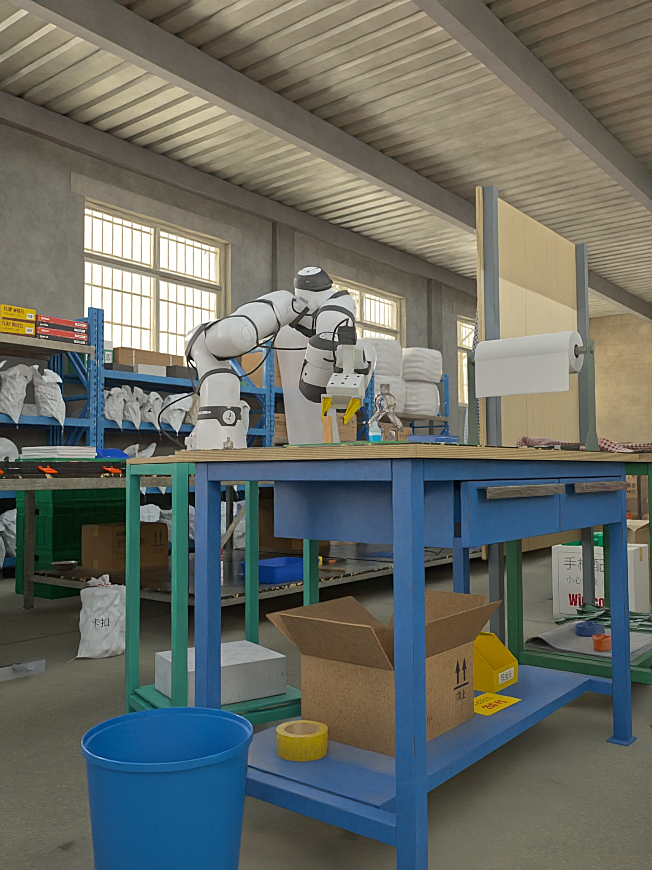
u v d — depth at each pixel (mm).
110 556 4358
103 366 6128
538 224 3088
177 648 1872
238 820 1311
